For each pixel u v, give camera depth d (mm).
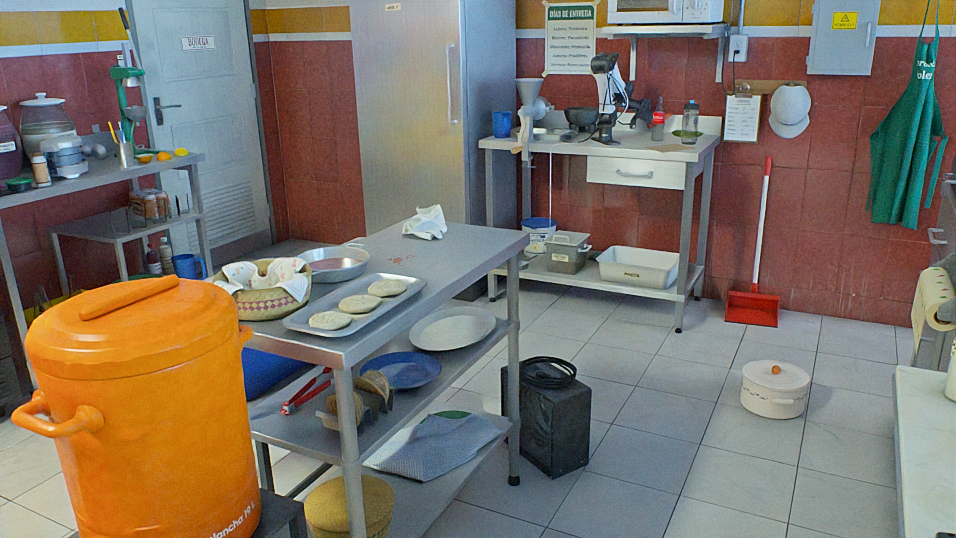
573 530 2168
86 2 3596
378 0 3533
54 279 3635
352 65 4498
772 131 3503
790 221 3591
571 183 4067
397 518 1871
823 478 2377
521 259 3974
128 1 3787
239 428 1280
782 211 3594
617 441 2617
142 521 1187
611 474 2430
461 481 2015
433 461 2105
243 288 1506
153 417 1135
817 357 3210
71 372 1086
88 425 1103
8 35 3277
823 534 2120
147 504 1179
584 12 3743
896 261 3423
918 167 3163
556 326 3601
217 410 1218
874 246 3448
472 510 2269
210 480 1228
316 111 4734
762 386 2708
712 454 2525
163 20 3999
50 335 1127
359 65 3697
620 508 2260
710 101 3593
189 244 4379
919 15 3088
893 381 1137
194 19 4184
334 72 4576
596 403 2878
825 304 3633
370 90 3713
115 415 1115
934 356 2046
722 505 2260
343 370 1396
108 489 1161
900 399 1051
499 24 3728
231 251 4691
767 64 3423
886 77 3215
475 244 2024
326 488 1835
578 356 3278
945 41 3074
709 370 3120
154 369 1110
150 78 3981
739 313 3690
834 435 2616
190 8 4148
